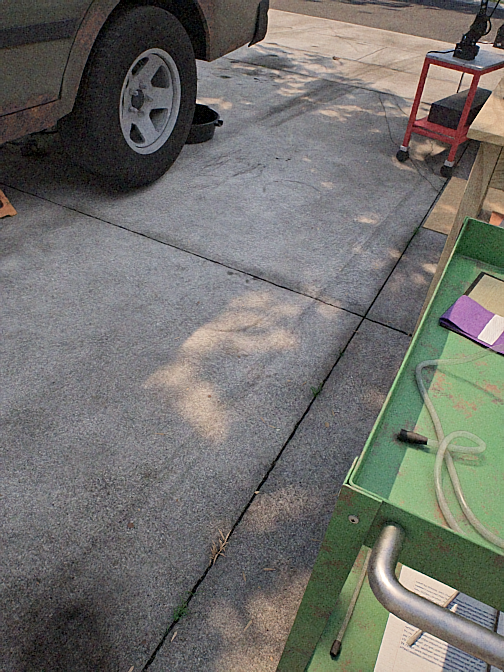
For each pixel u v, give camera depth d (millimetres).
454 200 2589
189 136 2814
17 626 918
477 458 566
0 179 2319
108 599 973
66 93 1672
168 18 1973
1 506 1099
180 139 2348
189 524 1112
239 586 1018
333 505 1181
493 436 593
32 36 1443
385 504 433
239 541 1092
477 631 362
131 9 1853
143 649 912
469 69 2512
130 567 1026
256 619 971
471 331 735
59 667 874
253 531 1113
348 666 796
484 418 614
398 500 515
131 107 2093
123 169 2072
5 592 962
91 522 1093
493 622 866
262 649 931
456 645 364
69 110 1736
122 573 1015
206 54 2327
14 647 890
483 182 968
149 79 2127
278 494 1191
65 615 942
